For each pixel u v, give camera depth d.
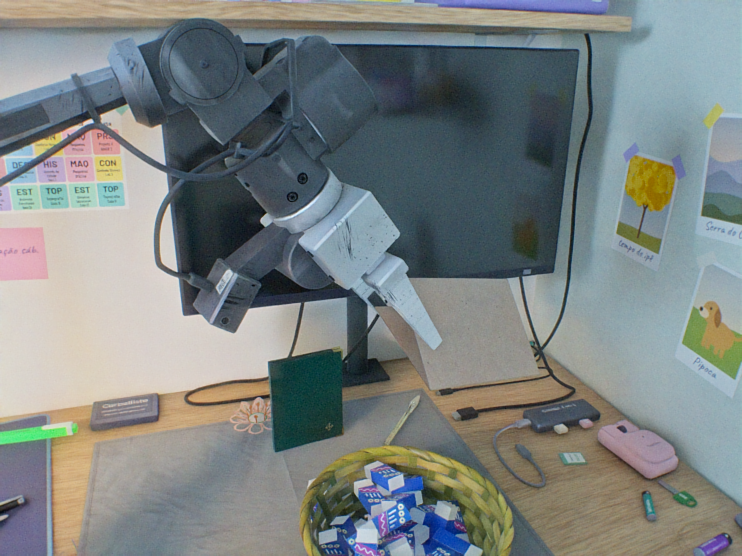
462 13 0.673
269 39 0.821
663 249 0.805
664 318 0.817
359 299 0.949
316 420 0.819
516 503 0.722
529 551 0.649
